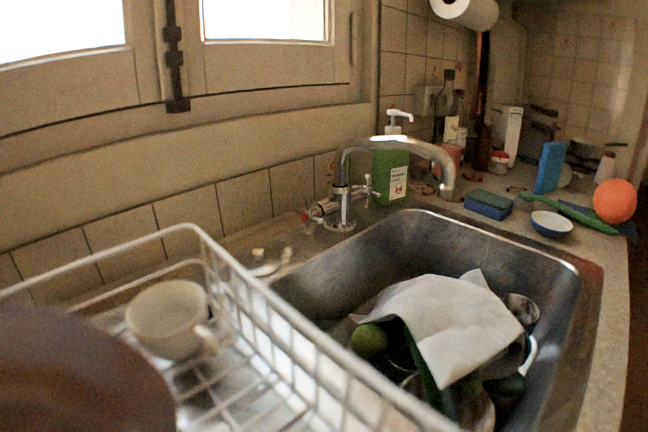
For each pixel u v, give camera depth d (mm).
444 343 357
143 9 348
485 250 555
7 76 251
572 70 1165
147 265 436
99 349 116
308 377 291
